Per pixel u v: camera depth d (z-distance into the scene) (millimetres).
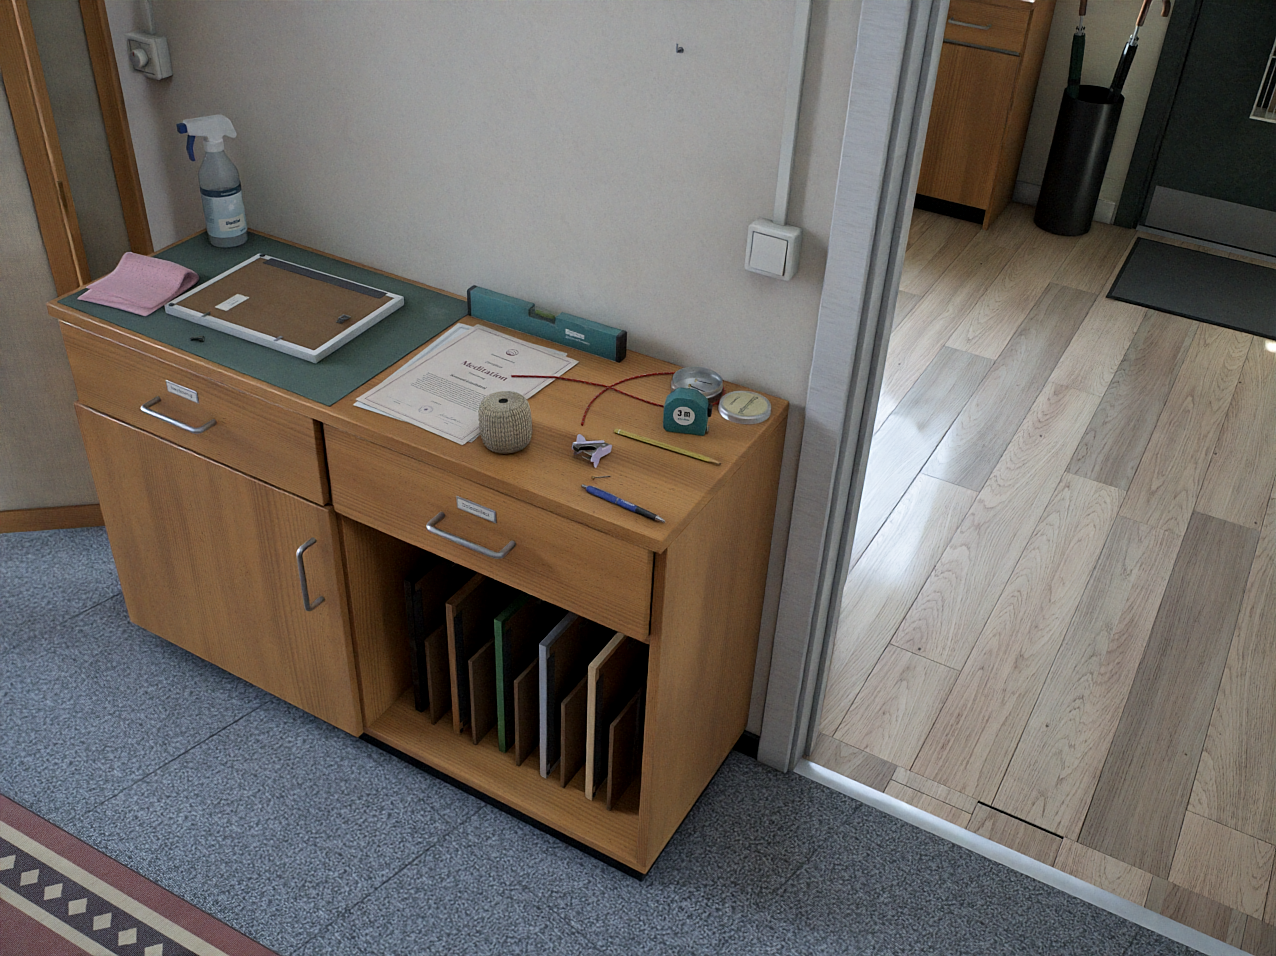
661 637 1787
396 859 2190
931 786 2370
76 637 2608
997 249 4337
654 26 1762
